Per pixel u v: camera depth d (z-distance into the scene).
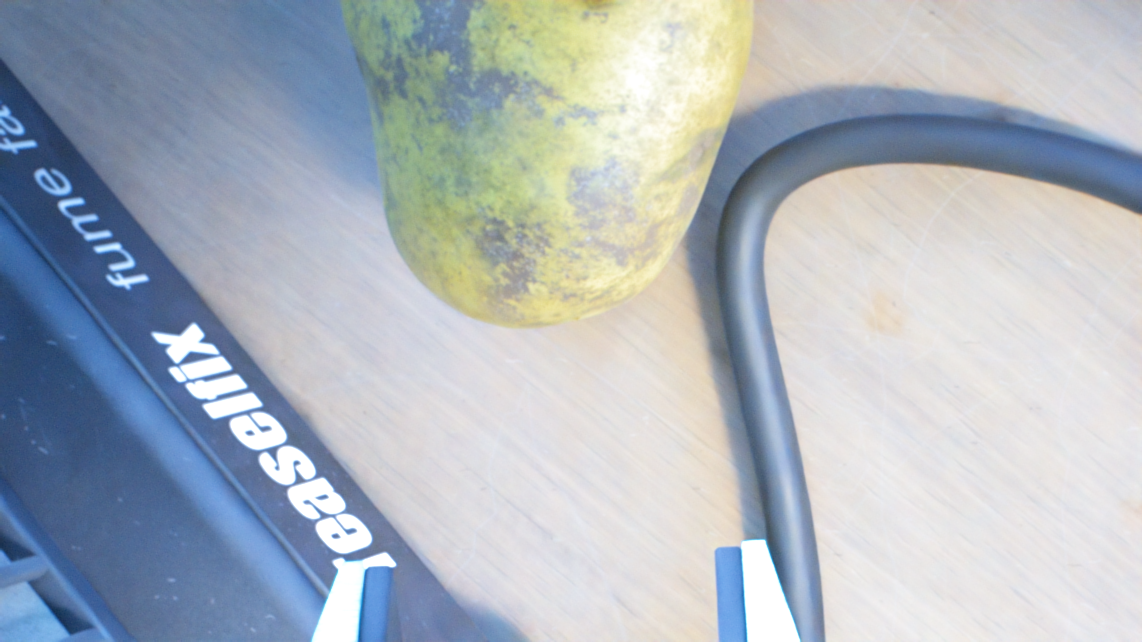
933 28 0.333
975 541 0.344
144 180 0.385
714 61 0.323
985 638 0.346
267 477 0.359
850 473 0.349
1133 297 0.329
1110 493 0.335
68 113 0.388
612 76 0.320
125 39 0.381
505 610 0.374
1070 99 0.327
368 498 0.369
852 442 0.348
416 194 0.332
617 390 0.360
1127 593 0.337
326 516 0.361
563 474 0.366
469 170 0.326
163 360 0.361
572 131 0.322
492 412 0.369
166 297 0.369
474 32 0.320
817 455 0.350
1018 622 0.343
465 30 0.320
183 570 0.357
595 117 0.321
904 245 0.340
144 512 0.358
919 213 0.338
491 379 0.368
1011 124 0.327
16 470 0.365
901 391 0.344
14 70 0.390
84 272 0.362
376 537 0.365
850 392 0.347
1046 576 0.341
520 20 0.318
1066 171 0.323
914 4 0.333
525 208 0.326
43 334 0.359
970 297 0.338
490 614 0.375
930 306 0.340
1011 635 0.344
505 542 0.372
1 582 0.354
